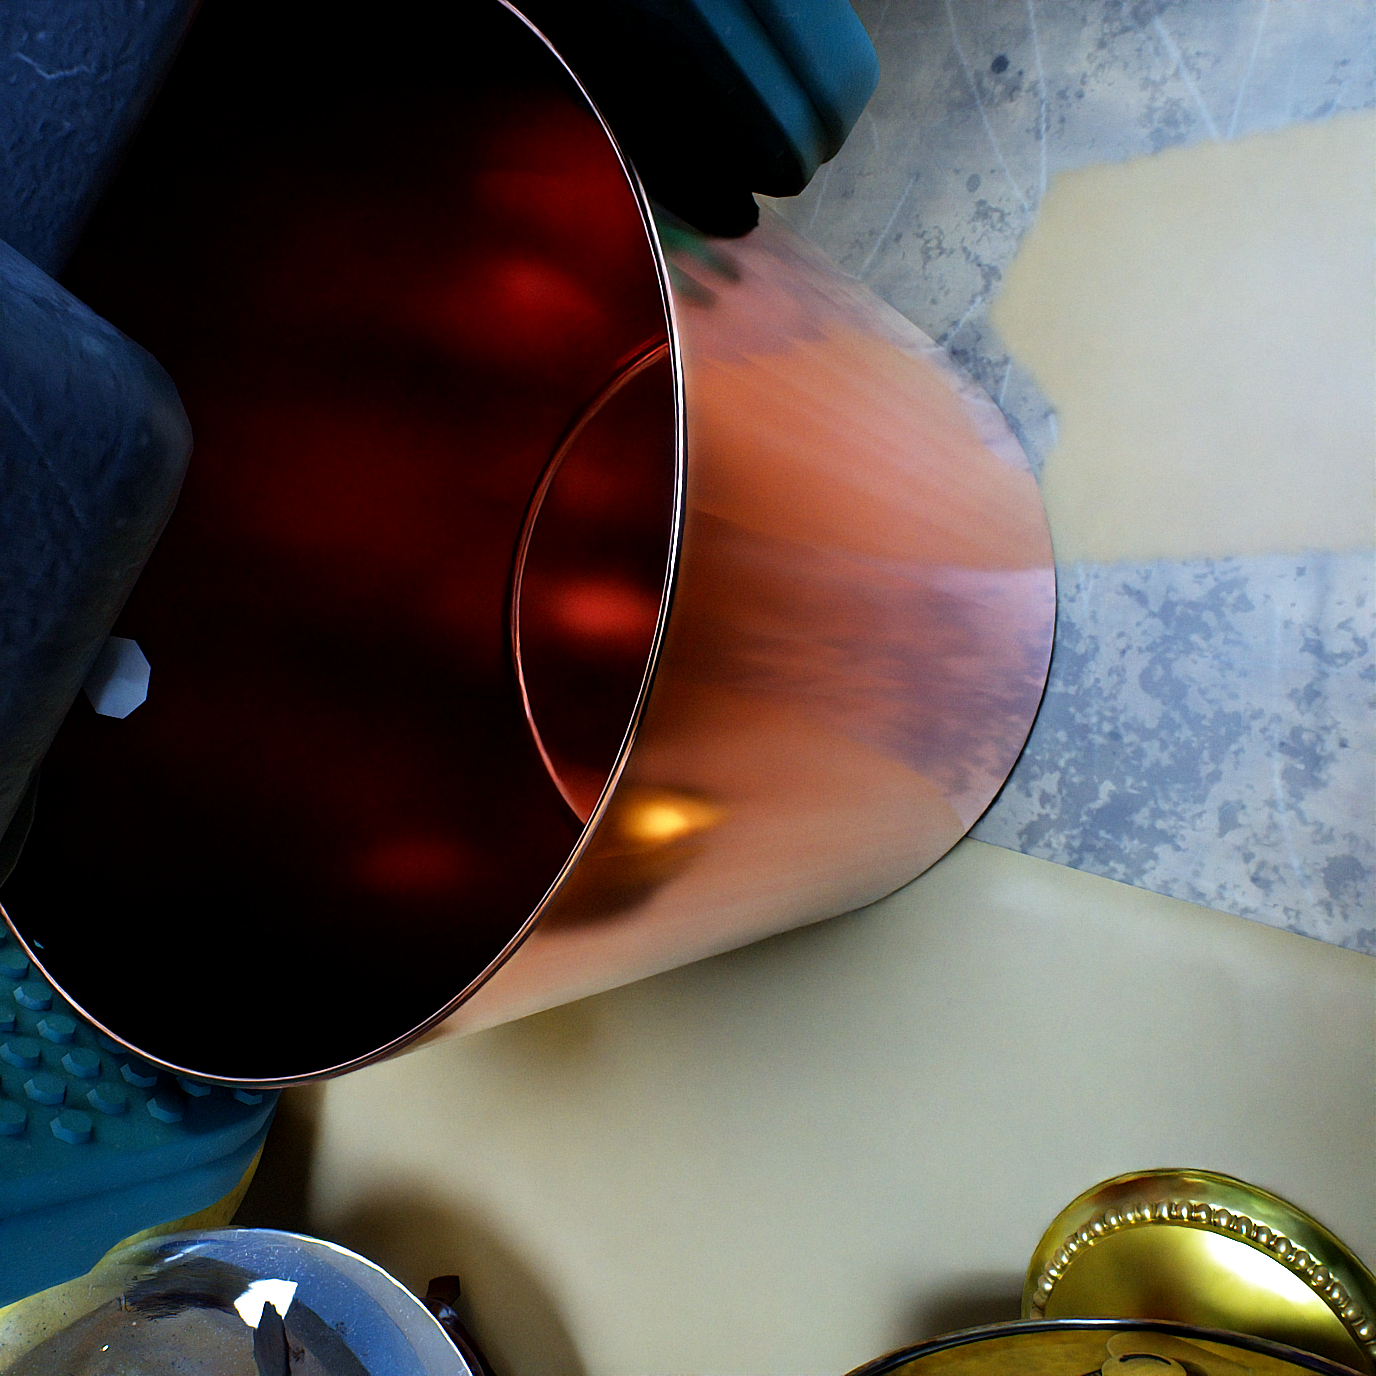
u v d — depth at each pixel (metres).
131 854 0.122
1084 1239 0.138
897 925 0.159
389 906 0.139
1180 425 0.142
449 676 0.179
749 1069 0.170
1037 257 0.151
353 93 0.114
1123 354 0.145
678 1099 0.176
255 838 0.136
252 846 0.134
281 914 0.128
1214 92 0.141
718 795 0.085
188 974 0.111
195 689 0.140
